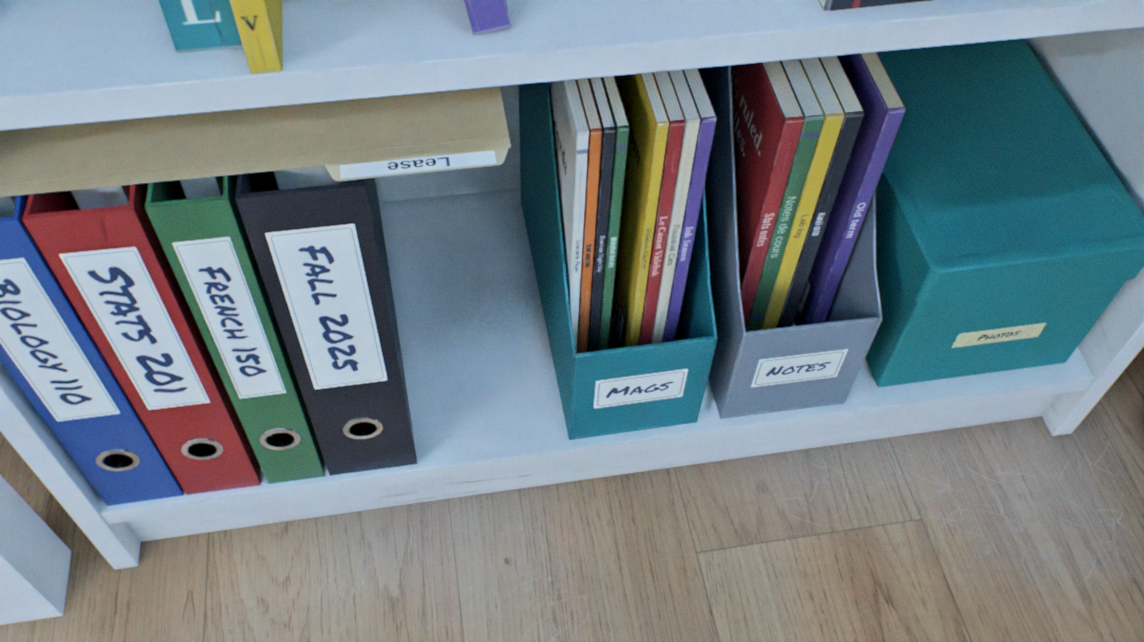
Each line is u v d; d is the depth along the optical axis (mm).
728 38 480
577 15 485
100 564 792
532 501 835
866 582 802
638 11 488
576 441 769
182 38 453
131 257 531
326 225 537
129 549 776
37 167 519
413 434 768
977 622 785
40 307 550
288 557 800
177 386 627
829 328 706
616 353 686
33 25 468
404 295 847
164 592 781
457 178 902
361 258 562
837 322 705
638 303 711
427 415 779
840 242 722
